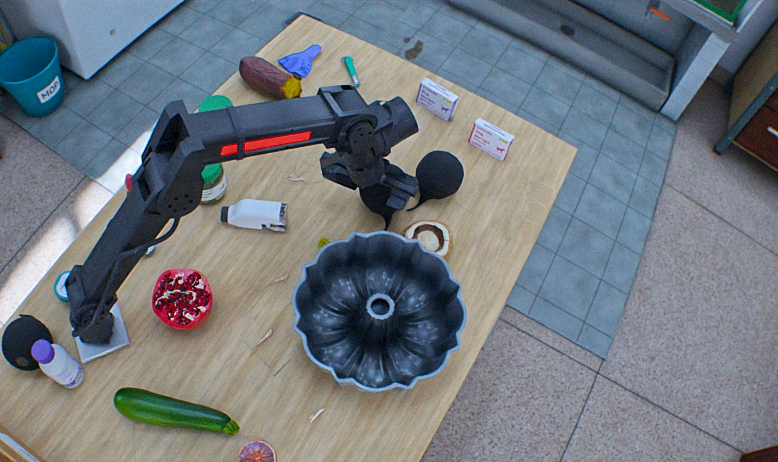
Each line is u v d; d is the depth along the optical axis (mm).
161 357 859
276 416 840
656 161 2385
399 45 2526
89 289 724
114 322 863
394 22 2608
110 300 768
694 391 1853
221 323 902
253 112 668
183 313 848
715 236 2226
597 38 2722
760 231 2283
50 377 809
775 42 2206
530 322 1923
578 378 1838
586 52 2527
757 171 2480
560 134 2375
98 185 1981
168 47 2372
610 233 2149
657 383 1856
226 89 1151
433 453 1664
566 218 2156
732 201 2346
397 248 929
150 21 2348
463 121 1181
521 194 1105
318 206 1035
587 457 1700
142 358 853
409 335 922
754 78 2303
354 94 748
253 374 868
